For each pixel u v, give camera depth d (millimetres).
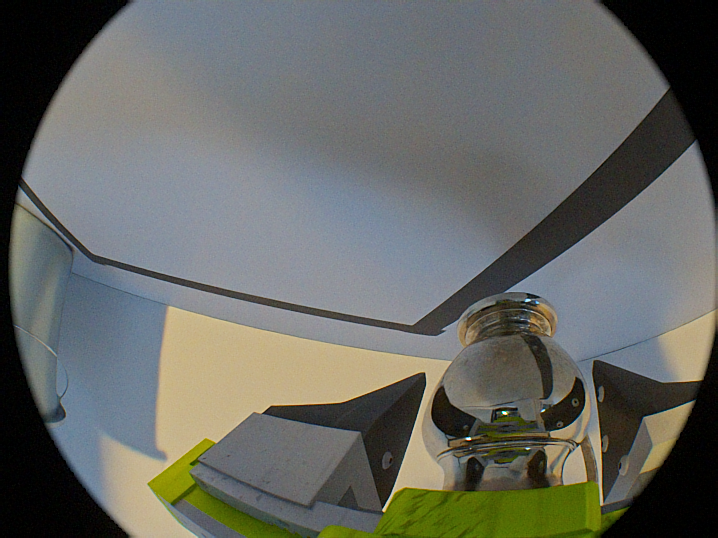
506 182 134
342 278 269
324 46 86
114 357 469
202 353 512
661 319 261
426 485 482
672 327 284
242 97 108
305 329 482
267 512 52
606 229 146
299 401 512
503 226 166
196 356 508
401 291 278
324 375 536
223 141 133
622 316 266
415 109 107
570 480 405
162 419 451
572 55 67
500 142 113
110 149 135
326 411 95
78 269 449
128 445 410
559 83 80
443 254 207
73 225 248
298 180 157
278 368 528
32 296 226
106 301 504
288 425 84
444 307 300
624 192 115
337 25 78
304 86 103
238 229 213
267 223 201
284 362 533
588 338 355
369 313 352
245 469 65
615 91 72
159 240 251
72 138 121
